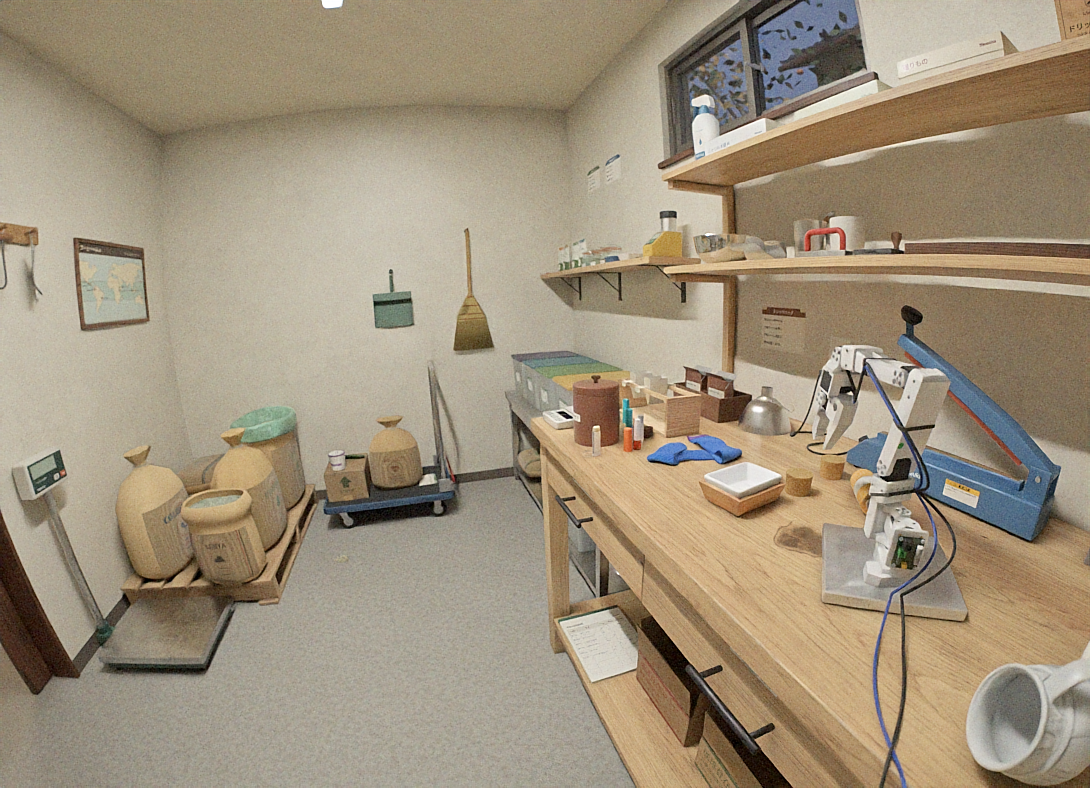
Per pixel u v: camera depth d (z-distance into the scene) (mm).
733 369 1460
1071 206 426
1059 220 453
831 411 606
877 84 572
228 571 1539
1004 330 600
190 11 985
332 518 2468
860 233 804
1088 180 385
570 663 1411
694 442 1032
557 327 2920
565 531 1344
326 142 2227
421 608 1709
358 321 2548
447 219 2558
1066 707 158
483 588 1850
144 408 1882
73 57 915
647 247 1562
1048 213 470
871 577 446
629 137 1889
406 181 2430
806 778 351
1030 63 299
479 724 1159
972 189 602
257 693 1178
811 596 472
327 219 2349
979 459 675
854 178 873
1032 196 490
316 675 1302
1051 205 460
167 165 1940
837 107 630
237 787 825
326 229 2361
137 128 1612
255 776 874
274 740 1010
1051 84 318
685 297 1679
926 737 252
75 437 1304
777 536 615
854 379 580
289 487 2257
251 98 1802
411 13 1384
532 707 1226
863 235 809
